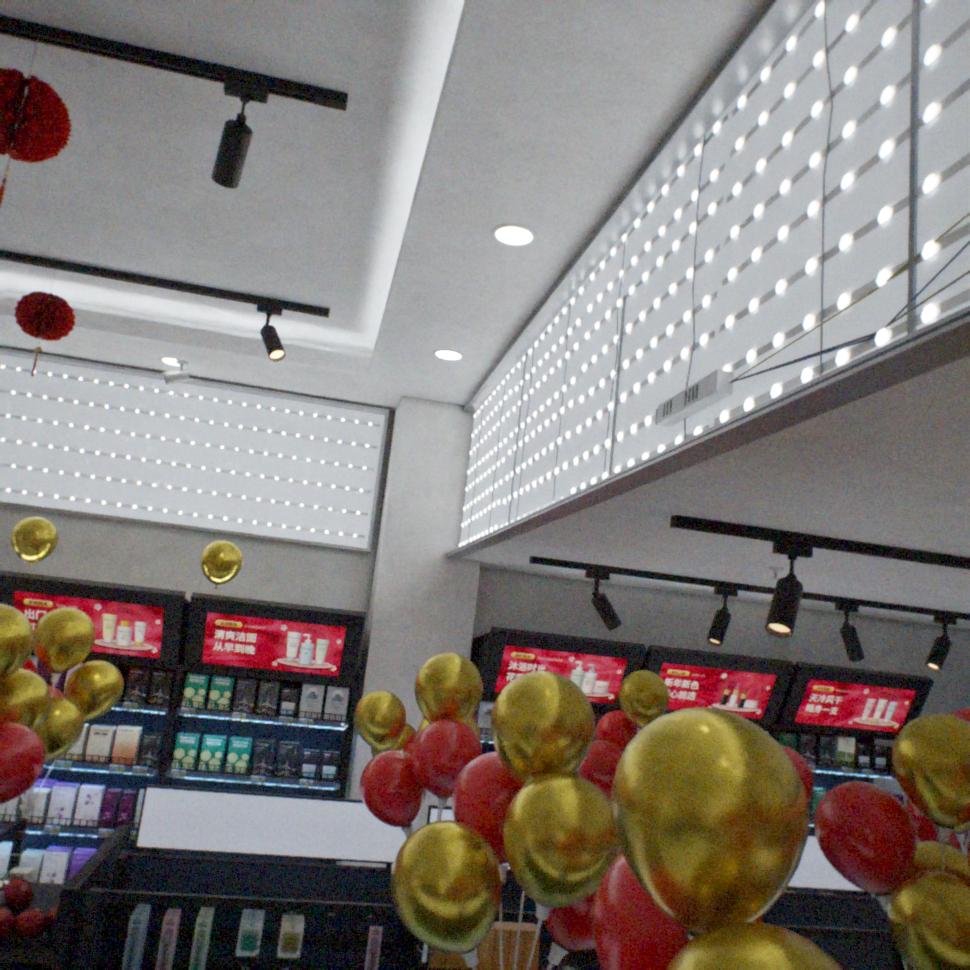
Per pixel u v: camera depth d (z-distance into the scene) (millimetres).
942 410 1327
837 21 1528
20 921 2515
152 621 4161
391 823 2595
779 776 907
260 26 2201
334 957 2878
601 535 3148
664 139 2159
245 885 2858
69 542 4629
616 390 2423
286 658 4323
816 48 1589
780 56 1725
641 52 1858
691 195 2093
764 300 1642
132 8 2187
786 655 5390
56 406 4726
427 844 1613
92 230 3536
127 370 4764
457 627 4608
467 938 1581
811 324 1464
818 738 4936
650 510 2505
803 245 1532
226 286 3981
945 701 5569
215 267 3776
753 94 1828
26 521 4029
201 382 4837
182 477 4803
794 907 3237
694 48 1829
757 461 1779
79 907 2495
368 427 5071
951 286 1138
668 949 1007
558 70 1946
